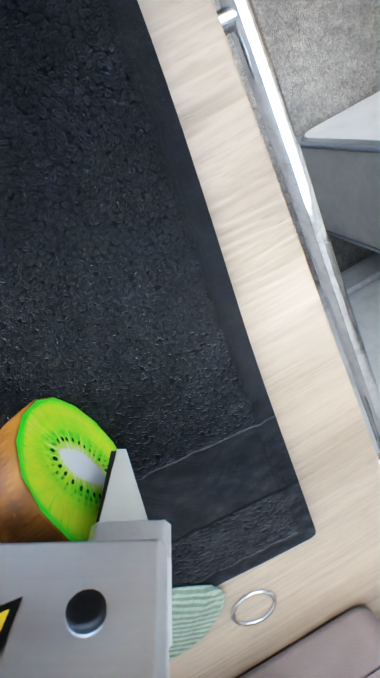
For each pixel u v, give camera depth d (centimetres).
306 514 20.3
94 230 13.0
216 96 12.9
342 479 20.6
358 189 69.9
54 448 12.0
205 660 23.0
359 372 32.1
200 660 22.9
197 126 13.1
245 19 21.4
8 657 5.3
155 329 14.8
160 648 5.6
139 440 16.2
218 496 18.4
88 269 13.4
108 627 5.7
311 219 26.3
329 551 22.4
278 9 79.0
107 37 11.3
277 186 14.5
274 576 21.9
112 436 15.9
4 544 7.0
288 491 19.4
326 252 27.4
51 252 12.9
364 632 23.2
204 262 14.4
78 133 12.0
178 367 15.5
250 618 22.7
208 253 14.3
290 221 15.1
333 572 23.2
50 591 6.2
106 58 11.5
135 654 5.4
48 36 11.0
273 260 15.4
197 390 16.1
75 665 5.3
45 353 14.0
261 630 23.4
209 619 21.0
